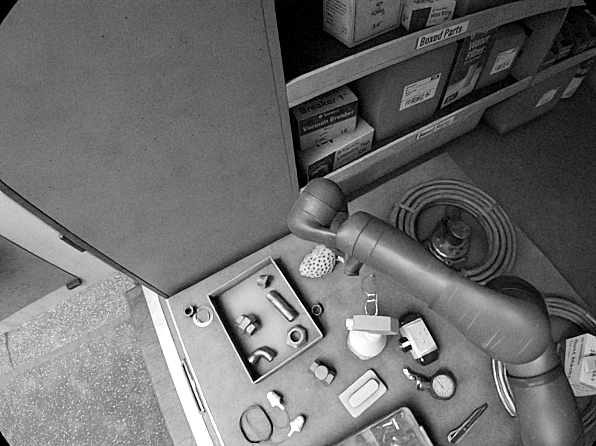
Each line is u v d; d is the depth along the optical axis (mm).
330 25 668
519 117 1356
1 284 981
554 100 1400
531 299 339
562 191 1255
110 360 1601
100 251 637
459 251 865
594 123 1430
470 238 932
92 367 1587
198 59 435
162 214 650
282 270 929
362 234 434
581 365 624
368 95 861
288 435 708
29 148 397
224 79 483
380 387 749
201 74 456
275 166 715
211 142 569
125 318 1707
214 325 867
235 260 976
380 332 587
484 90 1050
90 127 427
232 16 410
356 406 716
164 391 1086
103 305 1752
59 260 1064
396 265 412
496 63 971
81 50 344
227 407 766
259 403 766
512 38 897
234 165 646
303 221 469
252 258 955
